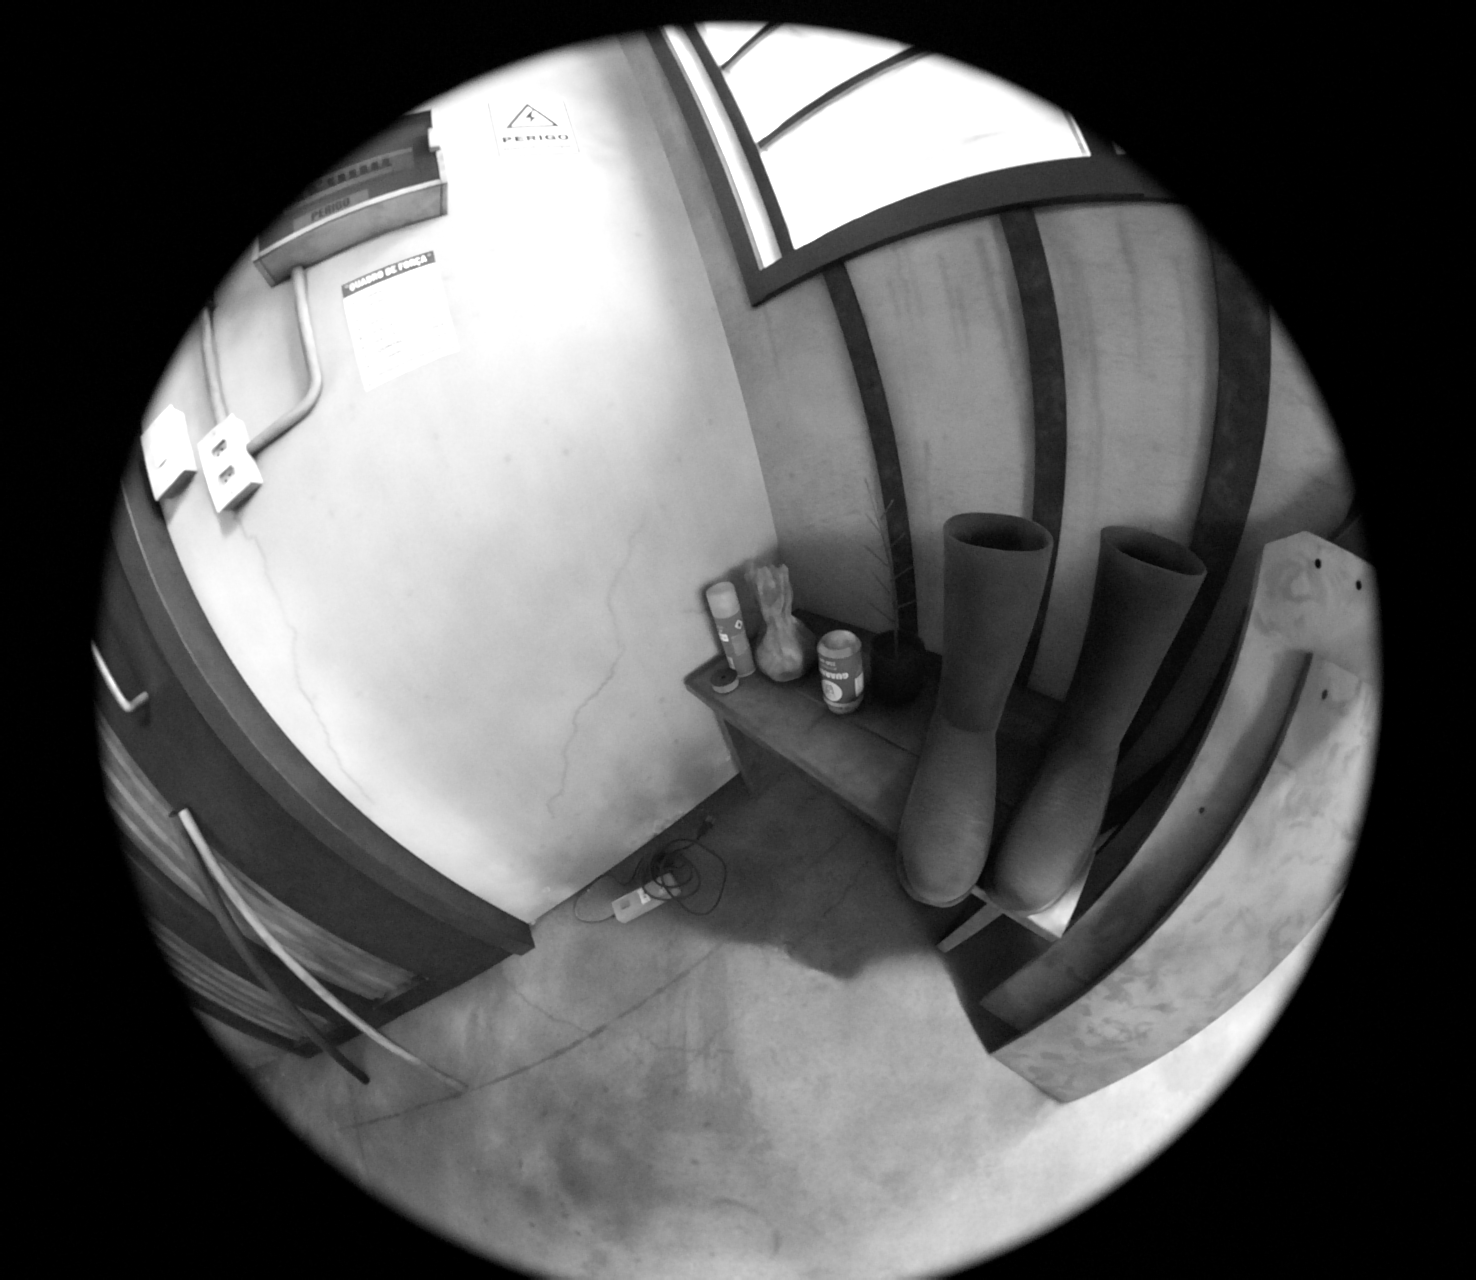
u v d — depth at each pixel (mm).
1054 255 113
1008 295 185
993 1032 306
